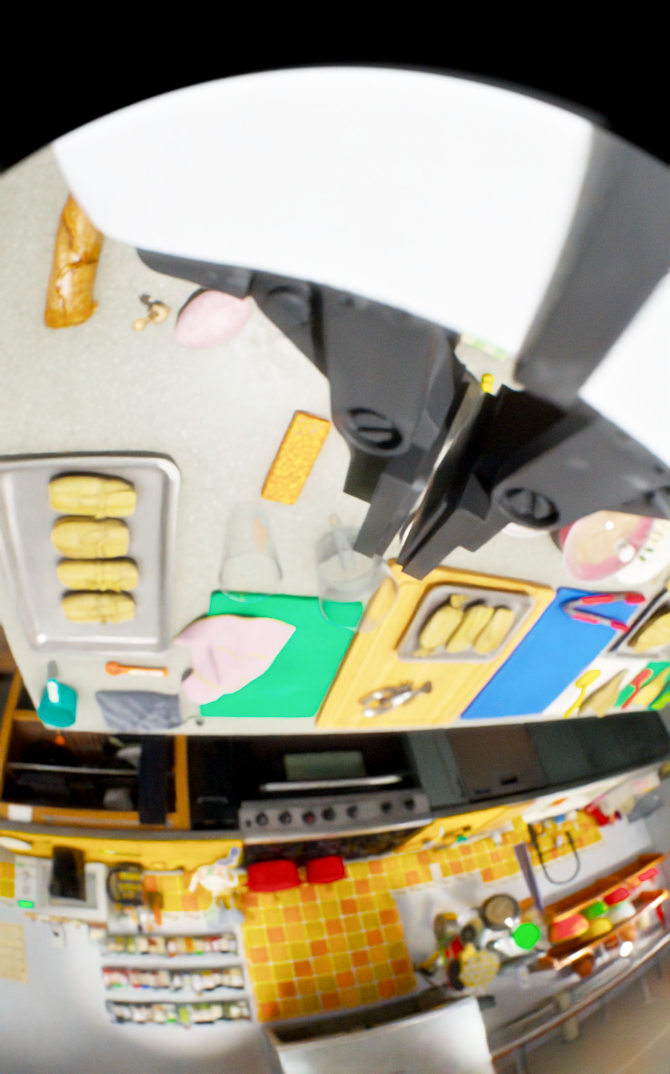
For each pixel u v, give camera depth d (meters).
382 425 0.055
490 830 2.605
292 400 0.419
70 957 1.527
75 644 0.614
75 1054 1.130
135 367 0.341
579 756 2.583
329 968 1.933
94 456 0.407
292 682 0.807
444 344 0.053
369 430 0.057
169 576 0.548
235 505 0.512
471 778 2.236
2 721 1.632
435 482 0.088
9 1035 1.012
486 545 0.646
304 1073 1.099
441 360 0.054
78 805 1.843
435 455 0.064
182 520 0.510
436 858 2.556
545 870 2.482
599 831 3.005
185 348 0.341
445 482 0.071
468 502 0.062
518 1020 1.854
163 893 1.965
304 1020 1.695
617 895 2.367
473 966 1.602
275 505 0.526
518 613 0.751
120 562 0.512
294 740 2.167
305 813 1.831
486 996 1.498
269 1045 1.392
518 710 1.116
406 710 0.961
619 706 1.342
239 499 0.507
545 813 2.684
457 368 0.057
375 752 2.255
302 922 2.085
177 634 0.666
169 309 0.300
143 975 1.582
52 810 1.483
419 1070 1.178
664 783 3.068
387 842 2.084
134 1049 1.297
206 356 0.355
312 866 2.071
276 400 0.415
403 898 2.334
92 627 0.608
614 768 2.595
